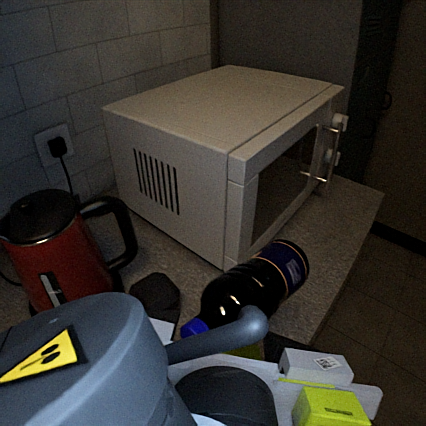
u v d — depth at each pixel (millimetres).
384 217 1643
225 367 132
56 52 577
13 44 506
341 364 152
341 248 567
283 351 168
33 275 375
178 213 557
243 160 384
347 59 678
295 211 679
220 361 134
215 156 418
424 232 1471
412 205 1477
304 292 491
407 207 1505
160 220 623
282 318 453
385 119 1421
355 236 590
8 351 52
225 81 698
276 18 765
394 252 1579
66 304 74
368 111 1044
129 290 528
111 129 606
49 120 623
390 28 963
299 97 576
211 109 540
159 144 505
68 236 381
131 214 716
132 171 618
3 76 516
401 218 1558
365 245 1663
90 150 731
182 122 497
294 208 640
